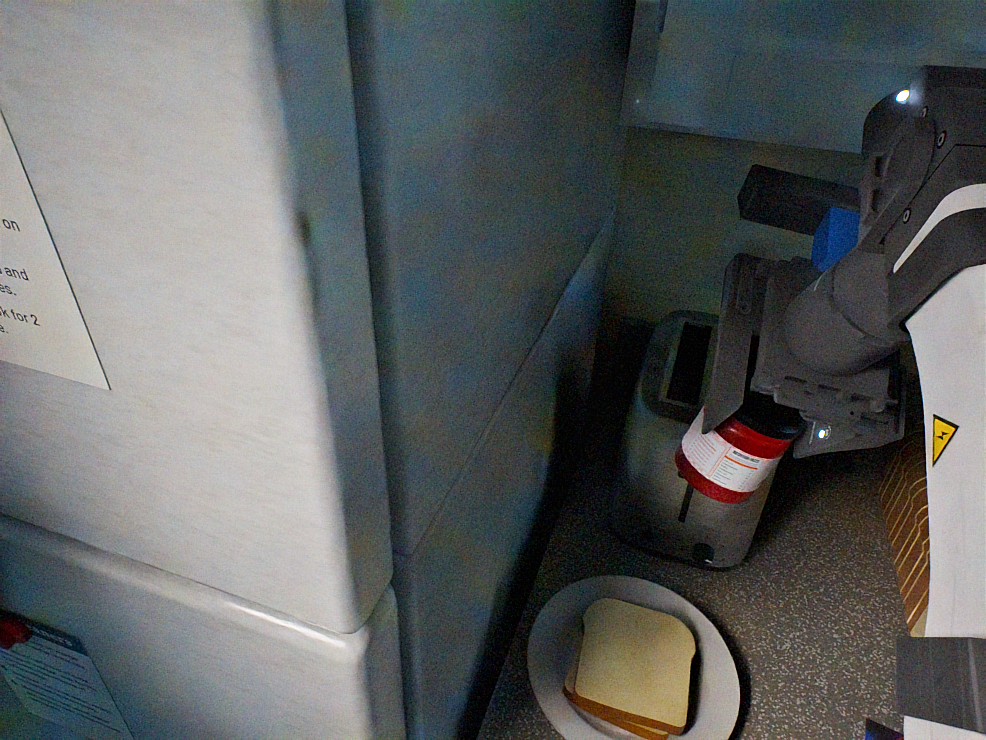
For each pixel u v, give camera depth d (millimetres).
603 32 581
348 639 370
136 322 270
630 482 731
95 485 354
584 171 639
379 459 324
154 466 324
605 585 719
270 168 209
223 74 195
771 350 403
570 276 693
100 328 280
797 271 428
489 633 711
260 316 244
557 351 720
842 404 401
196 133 210
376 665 388
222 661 421
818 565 774
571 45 490
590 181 680
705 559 728
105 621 449
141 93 209
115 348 284
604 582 721
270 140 204
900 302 256
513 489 660
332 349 257
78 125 224
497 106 370
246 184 214
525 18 382
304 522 307
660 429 682
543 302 597
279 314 240
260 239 224
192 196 224
